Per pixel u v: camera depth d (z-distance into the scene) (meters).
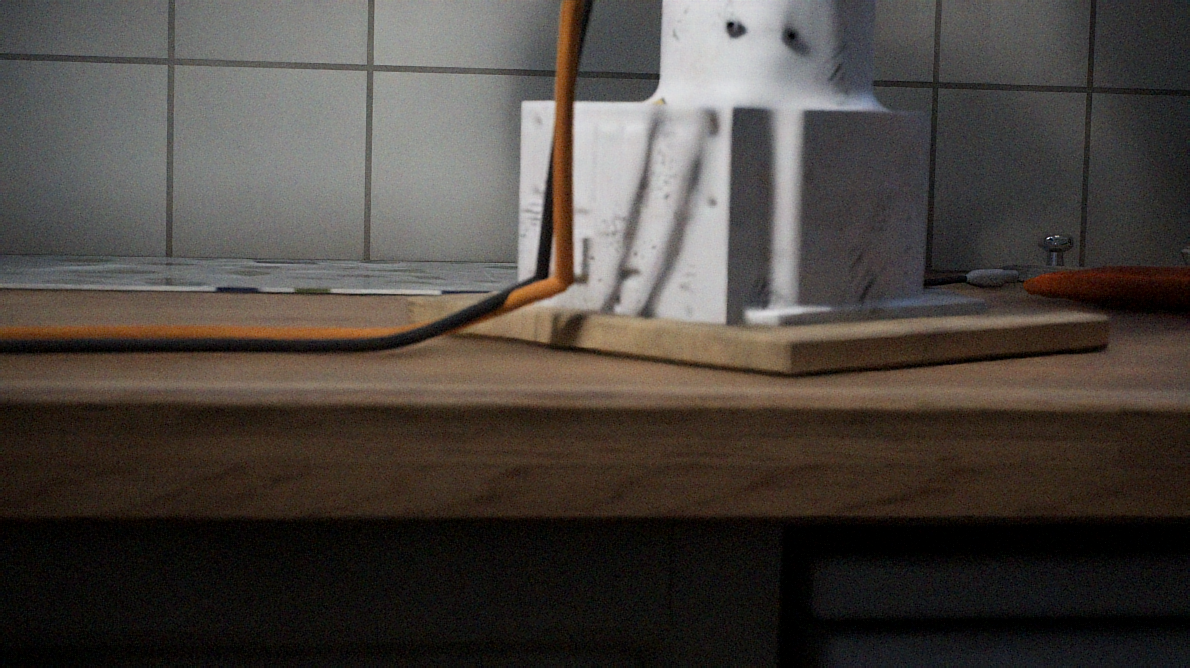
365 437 0.685
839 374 0.774
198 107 1.271
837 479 0.710
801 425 0.707
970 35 1.338
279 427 0.681
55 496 0.672
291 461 0.682
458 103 1.294
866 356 0.784
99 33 1.258
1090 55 1.351
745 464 0.705
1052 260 1.300
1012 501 0.720
